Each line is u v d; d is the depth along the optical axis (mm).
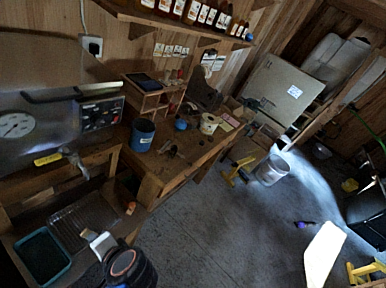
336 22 3711
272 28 2626
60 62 543
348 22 3620
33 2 580
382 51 3505
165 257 1357
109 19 783
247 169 2250
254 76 2477
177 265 1350
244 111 2247
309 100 2229
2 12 542
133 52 983
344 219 2599
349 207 2750
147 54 1066
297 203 2441
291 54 4303
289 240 1935
